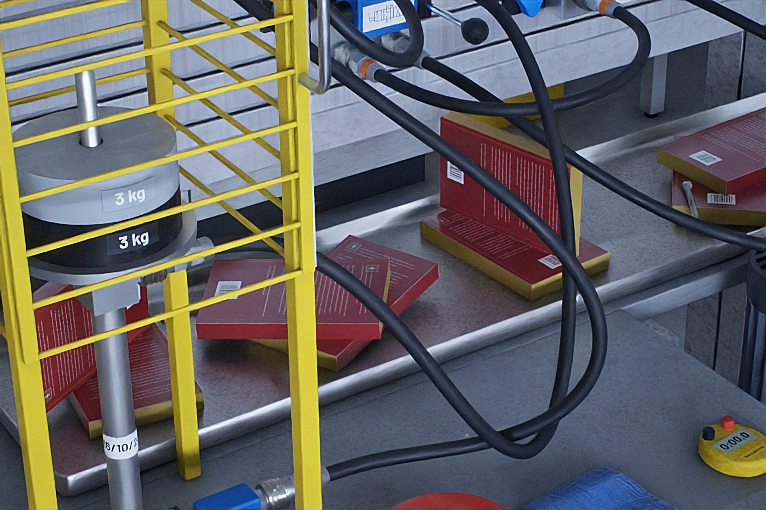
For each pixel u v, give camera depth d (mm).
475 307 1848
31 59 1702
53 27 1701
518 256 1897
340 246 1887
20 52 1347
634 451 1633
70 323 1658
